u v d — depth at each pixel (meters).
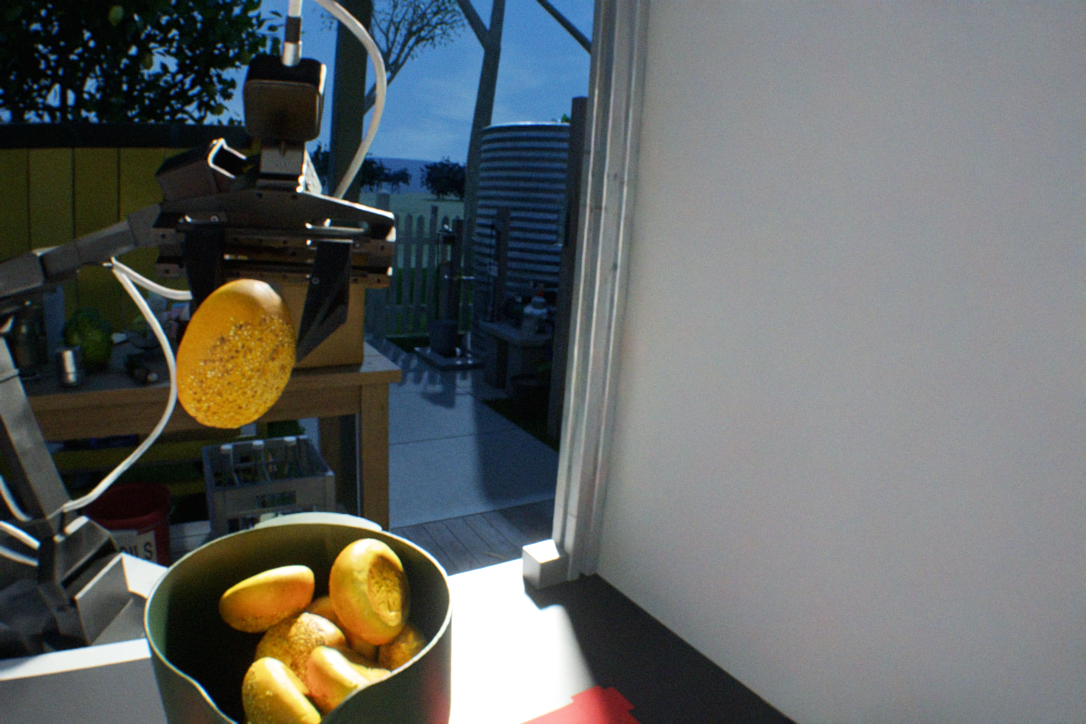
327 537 0.481
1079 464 0.303
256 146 1.968
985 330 0.350
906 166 0.384
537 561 0.675
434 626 0.452
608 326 0.649
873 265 0.415
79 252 0.454
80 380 1.205
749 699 0.518
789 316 0.481
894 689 0.409
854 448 0.438
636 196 0.619
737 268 0.521
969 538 0.364
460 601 0.648
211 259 0.324
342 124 1.899
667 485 0.613
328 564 0.487
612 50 0.568
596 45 0.587
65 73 2.880
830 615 0.459
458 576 0.700
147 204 1.839
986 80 0.328
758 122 0.486
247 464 1.846
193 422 1.344
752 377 0.517
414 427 3.602
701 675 0.551
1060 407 0.312
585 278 0.641
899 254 0.397
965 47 0.335
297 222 0.385
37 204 1.654
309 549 0.481
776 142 0.473
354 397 1.535
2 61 2.549
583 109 3.132
